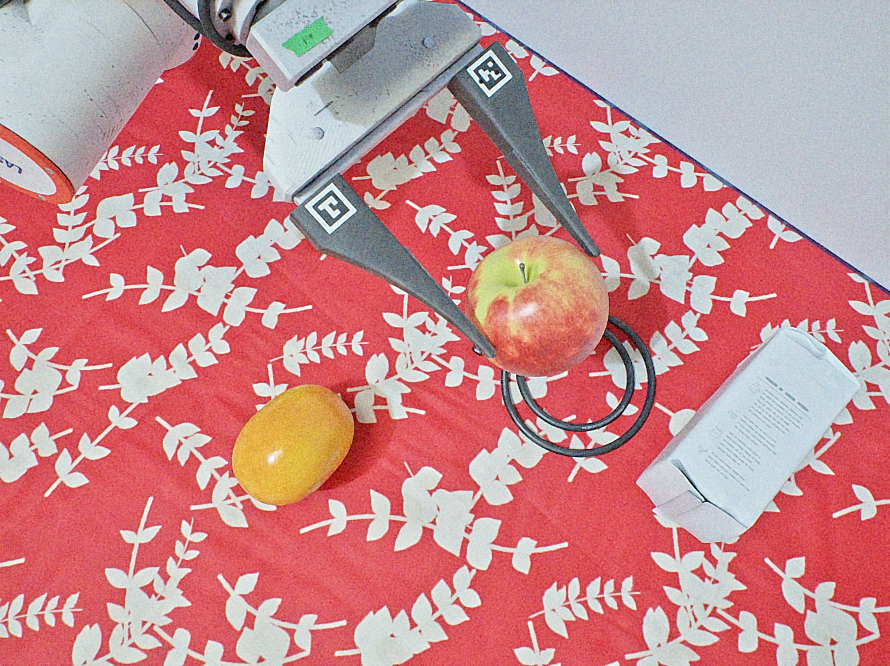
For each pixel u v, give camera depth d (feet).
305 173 1.052
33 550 1.742
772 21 1.710
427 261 2.083
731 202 2.169
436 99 2.342
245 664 1.634
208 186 2.197
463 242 2.110
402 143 2.266
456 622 1.671
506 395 1.884
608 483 1.808
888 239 1.913
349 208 1.085
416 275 1.119
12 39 1.095
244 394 1.911
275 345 1.971
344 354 1.959
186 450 1.846
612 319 1.978
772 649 1.646
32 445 1.853
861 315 2.007
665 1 1.894
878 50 1.573
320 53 0.886
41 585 1.707
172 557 1.734
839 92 1.713
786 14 1.671
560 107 2.327
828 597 1.693
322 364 1.947
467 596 1.695
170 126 2.297
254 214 2.154
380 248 1.101
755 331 1.986
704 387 1.917
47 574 1.718
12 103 1.080
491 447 1.848
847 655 1.640
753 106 1.927
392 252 1.107
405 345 1.970
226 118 2.310
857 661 1.635
